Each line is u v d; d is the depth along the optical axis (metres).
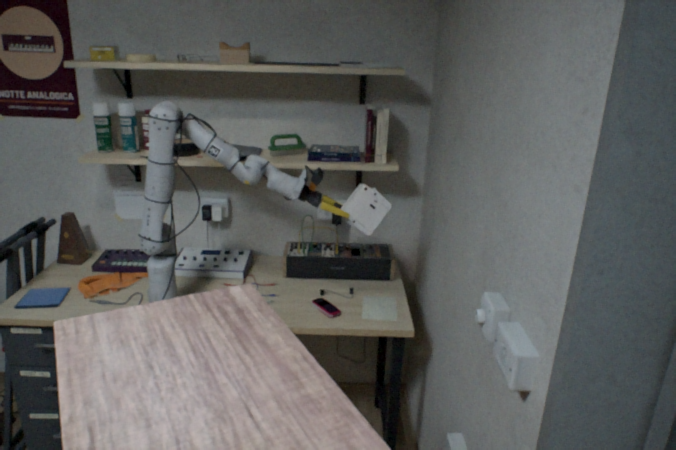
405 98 2.191
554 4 0.952
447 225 1.811
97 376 0.715
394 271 2.169
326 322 1.866
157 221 1.726
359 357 2.634
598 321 0.843
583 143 0.828
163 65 1.926
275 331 0.834
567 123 0.887
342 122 2.229
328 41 2.116
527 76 1.081
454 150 1.735
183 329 0.833
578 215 0.838
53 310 1.894
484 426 1.313
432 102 2.160
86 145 2.276
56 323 0.838
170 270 1.829
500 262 1.225
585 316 0.840
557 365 0.900
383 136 2.047
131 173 2.317
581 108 0.837
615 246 0.798
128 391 0.688
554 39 0.949
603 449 0.933
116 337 0.806
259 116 2.224
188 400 0.674
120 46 2.132
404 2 2.062
